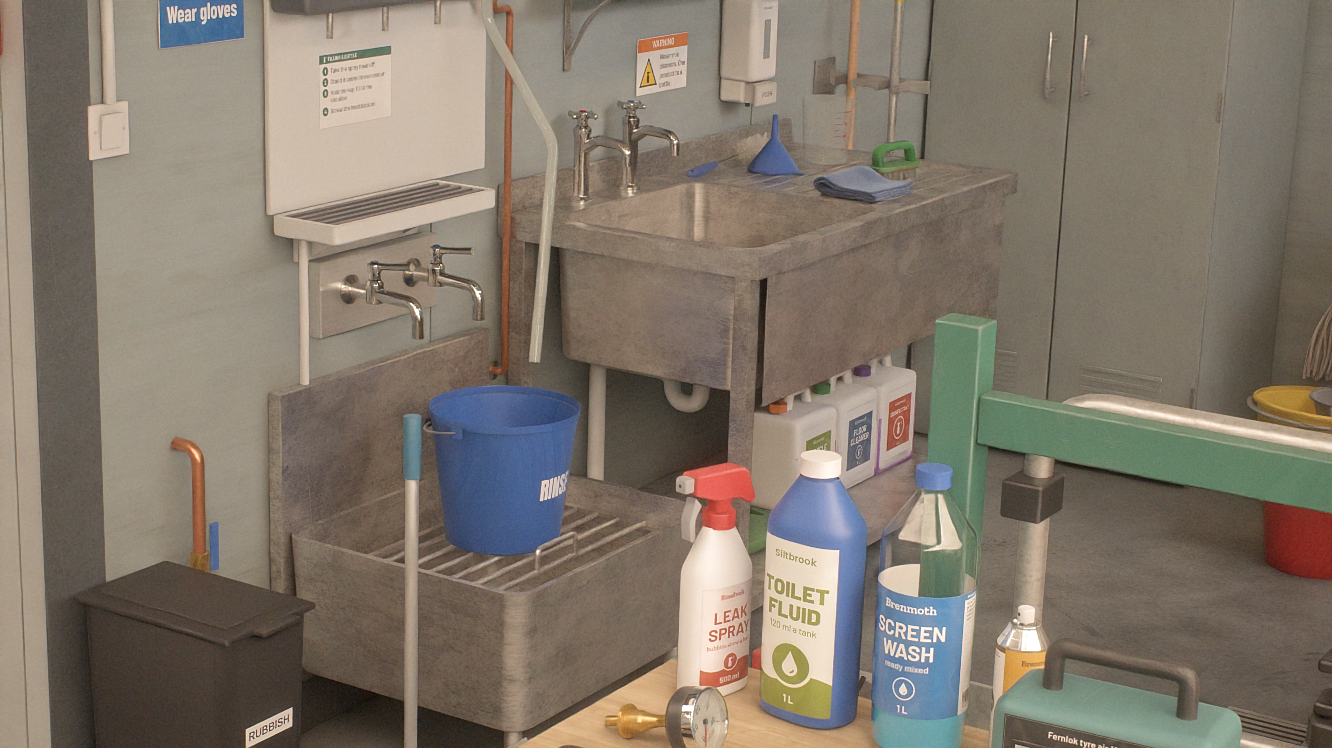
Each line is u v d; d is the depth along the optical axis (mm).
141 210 3846
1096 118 5972
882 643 2272
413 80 4367
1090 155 6001
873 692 2298
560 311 4935
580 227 4582
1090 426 2263
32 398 3733
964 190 5096
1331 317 6297
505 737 4095
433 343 4552
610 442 5189
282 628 3703
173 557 4051
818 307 4624
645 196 4949
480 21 4510
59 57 3632
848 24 5800
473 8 4484
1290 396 6046
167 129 3865
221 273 4033
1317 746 2239
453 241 4578
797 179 5184
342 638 4220
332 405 4297
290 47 4065
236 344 4096
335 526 4343
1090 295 6080
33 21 3576
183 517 4055
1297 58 6230
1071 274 6096
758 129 5478
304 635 4272
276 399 4176
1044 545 2389
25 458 3771
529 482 4278
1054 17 5977
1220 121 5803
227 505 4147
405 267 4193
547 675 4088
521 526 4306
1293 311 6441
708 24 5243
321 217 4103
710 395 5529
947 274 5108
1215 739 1984
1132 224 5978
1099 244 6038
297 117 4110
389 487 4483
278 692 3769
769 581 2337
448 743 4401
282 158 4095
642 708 2378
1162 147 5893
